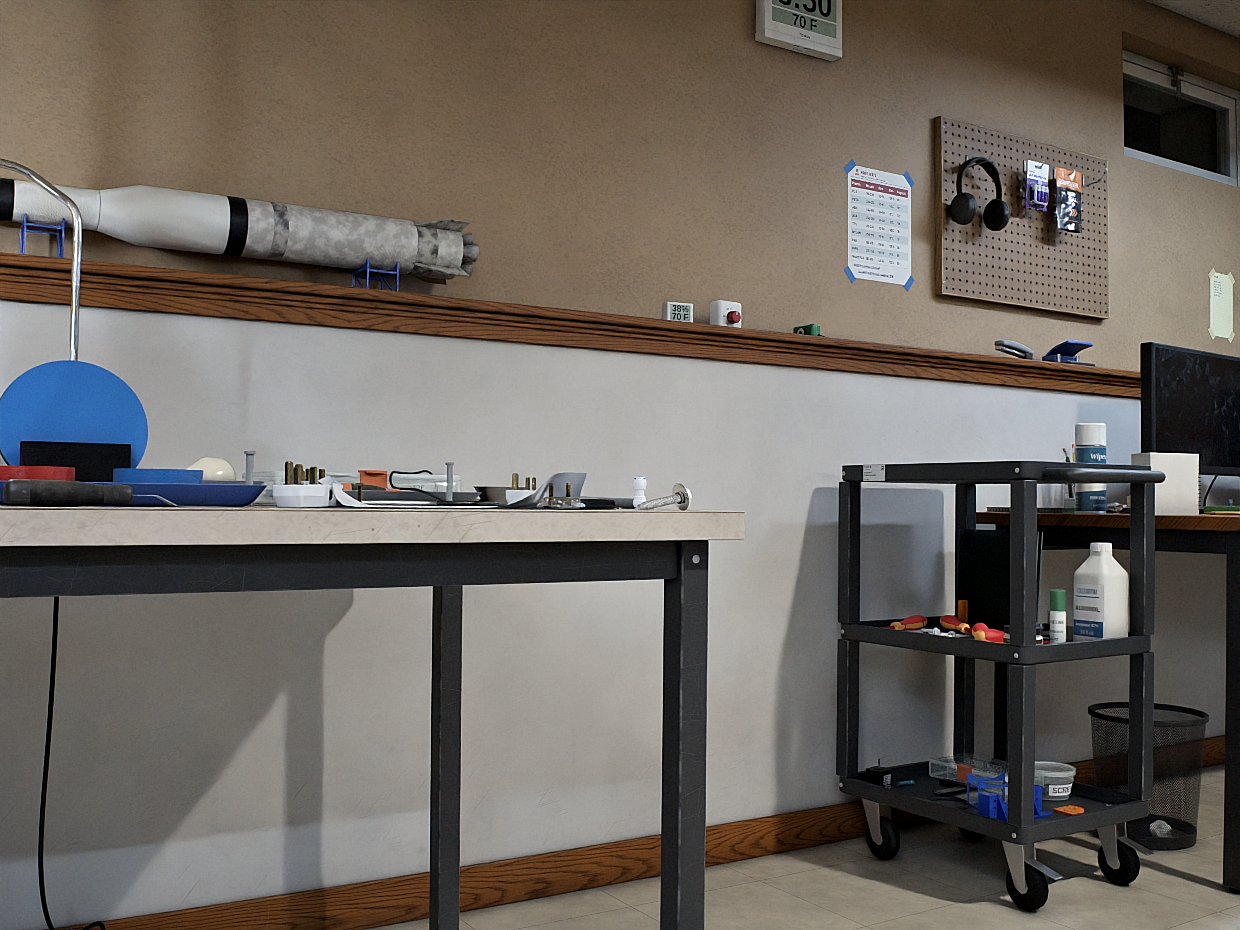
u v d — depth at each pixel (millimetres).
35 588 1006
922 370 2832
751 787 2555
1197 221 3715
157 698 1923
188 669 1950
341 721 2084
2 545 960
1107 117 3483
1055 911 2206
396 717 2138
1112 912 2198
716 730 2509
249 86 2166
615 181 2578
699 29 2703
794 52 2850
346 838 2085
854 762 2571
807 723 2639
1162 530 2455
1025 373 3021
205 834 1958
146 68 2071
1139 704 2368
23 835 1813
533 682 2284
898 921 2157
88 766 1865
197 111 2117
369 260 2158
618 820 2378
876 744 2747
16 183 1858
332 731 2075
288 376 2046
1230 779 2305
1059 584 3097
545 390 2308
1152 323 3577
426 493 1620
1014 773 2181
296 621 2046
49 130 1987
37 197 1866
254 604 2009
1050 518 2653
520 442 2278
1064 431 3118
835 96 2917
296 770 2041
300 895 2029
